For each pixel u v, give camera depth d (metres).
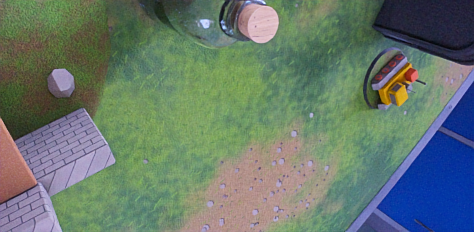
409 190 1.465
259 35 0.178
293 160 0.368
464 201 1.321
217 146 0.322
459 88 0.463
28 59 0.230
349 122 0.386
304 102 0.349
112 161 0.219
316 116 0.362
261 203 0.369
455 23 0.293
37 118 0.245
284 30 0.312
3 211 0.188
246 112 0.323
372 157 0.425
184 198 0.326
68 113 0.253
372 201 0.454
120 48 0.258
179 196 0.323
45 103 0.244
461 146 1.432
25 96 0.237
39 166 0.212
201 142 0.314
